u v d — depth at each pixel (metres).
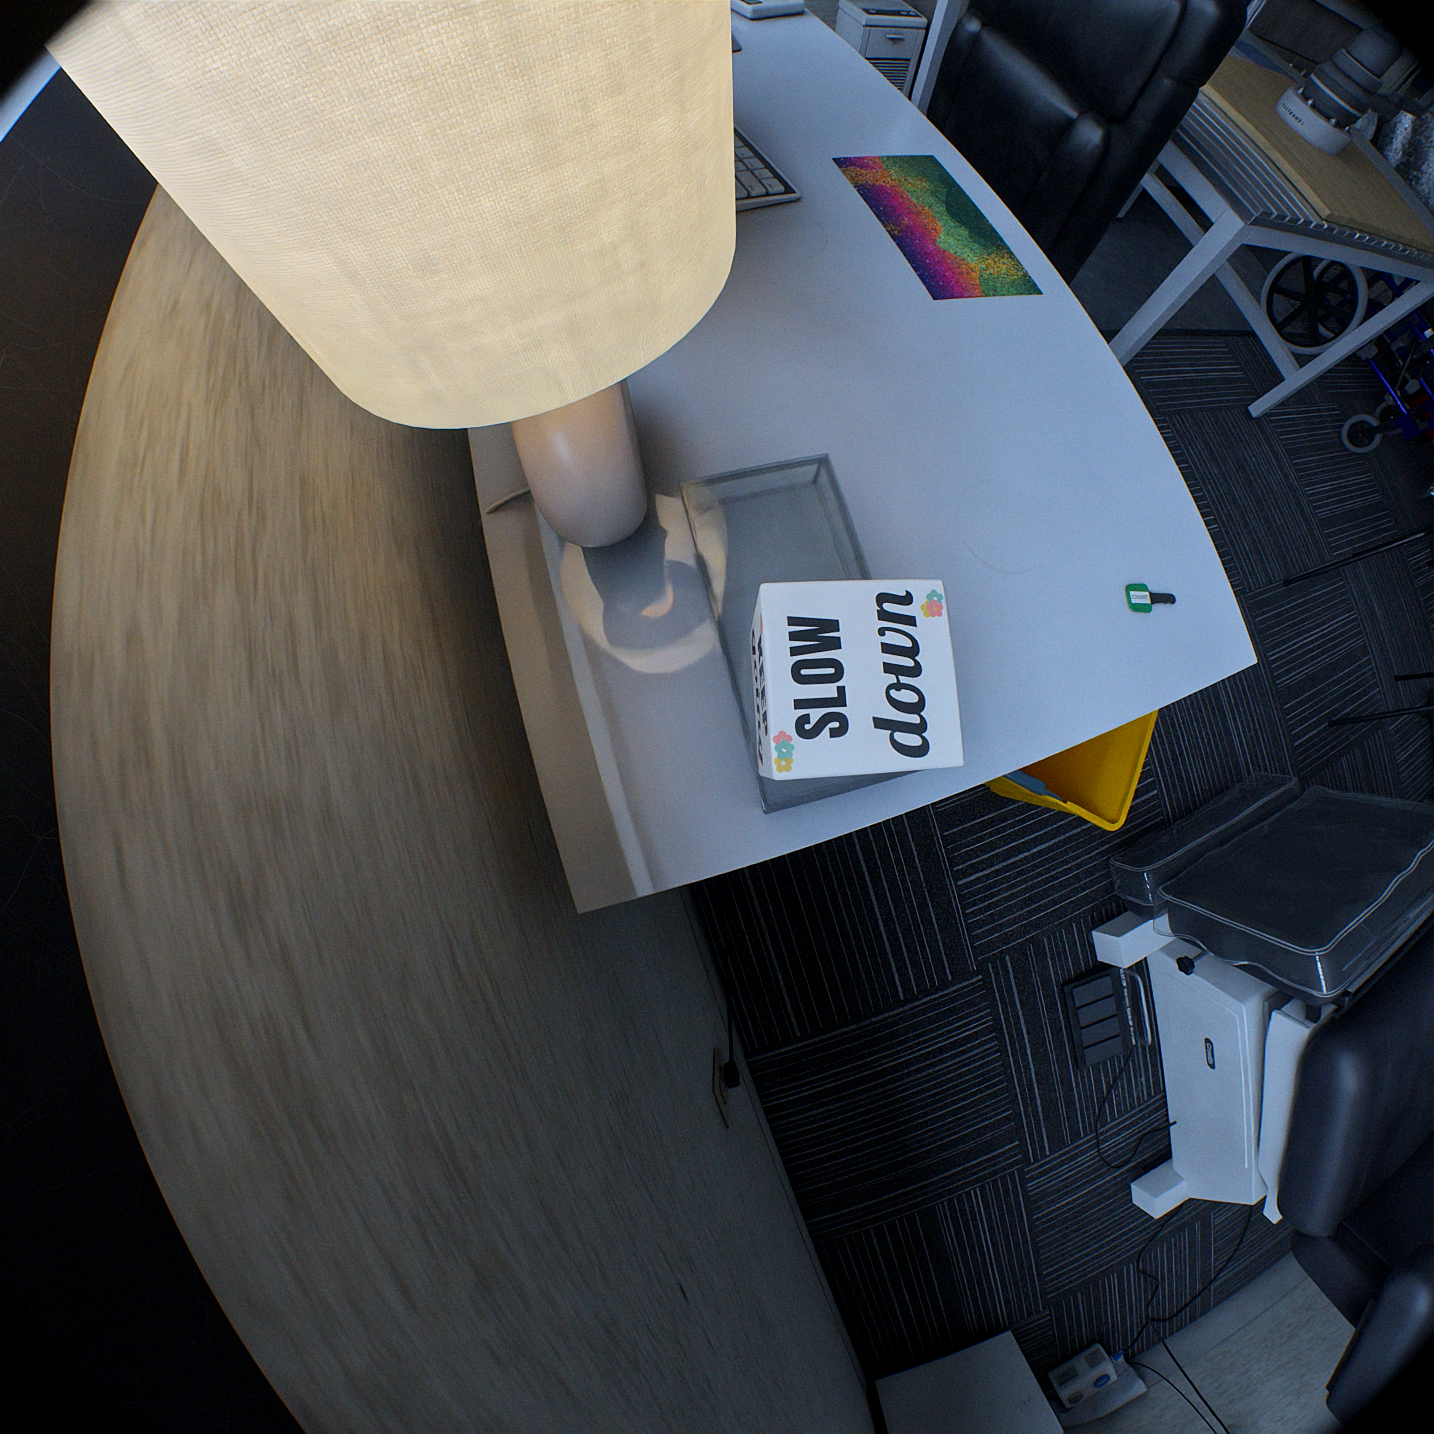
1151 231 1.300
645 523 0.312
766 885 1.008
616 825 0.289
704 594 0.306
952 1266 0.878
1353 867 0.573
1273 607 1.103
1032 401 0.330
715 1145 0.505
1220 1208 0.874
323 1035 0.122
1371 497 1.174
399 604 0.253
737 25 0.415
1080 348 0.339
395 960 0.169
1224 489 1.148
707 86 0.081
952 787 0.293
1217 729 1.056
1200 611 0.310
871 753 0.184
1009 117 0.457
